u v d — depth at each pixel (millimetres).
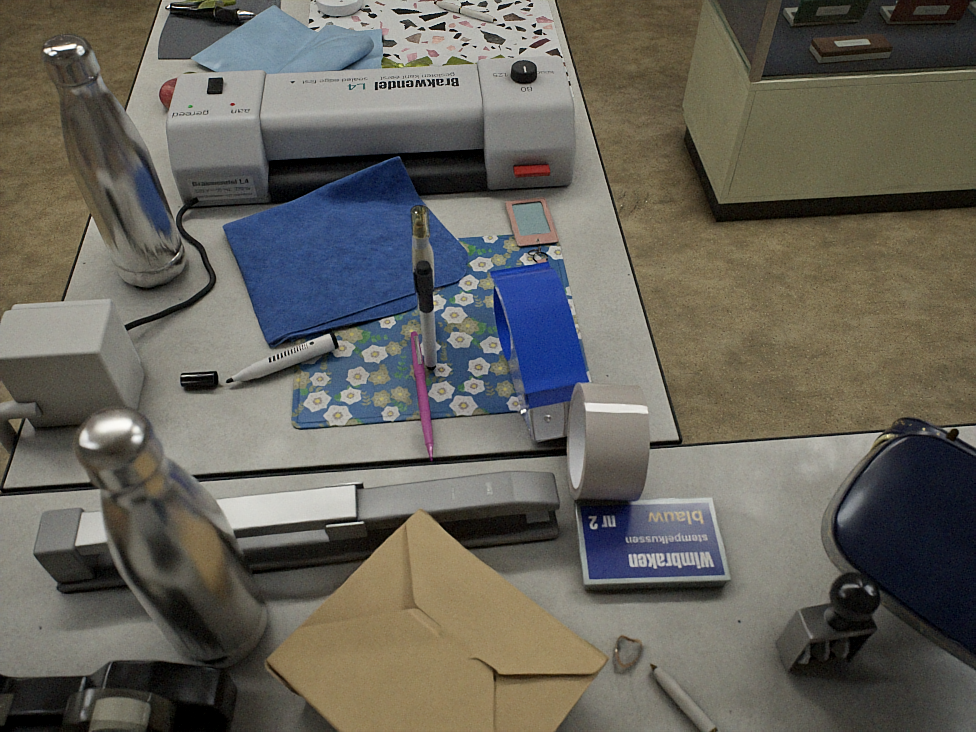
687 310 2062
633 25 2940
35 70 2773
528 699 542
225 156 913
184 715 573
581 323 837
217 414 767
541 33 1193
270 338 815
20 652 627
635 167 2426
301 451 740
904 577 540
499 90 937
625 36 2893
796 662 618
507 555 675
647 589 656
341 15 1223
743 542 682
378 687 547
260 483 720
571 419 720
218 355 812
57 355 689
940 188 2234
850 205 2267
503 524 682
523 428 755
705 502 689
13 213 2309
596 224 932
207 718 578
